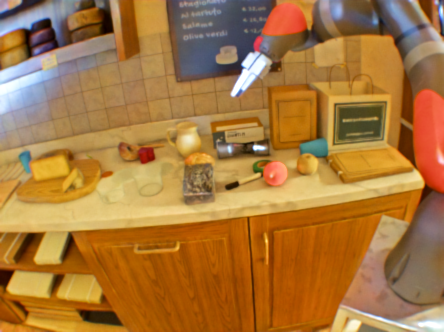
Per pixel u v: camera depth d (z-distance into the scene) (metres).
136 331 1.198
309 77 1.294
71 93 1.248
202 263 0.986
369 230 0.975
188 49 1.194
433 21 0.923
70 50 0.937
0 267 1.027
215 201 0.914
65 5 1.038
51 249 1.100
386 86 1.332
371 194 0.893
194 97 1.311
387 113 1.066
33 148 1.344
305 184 0.945
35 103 1.246
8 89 1.188
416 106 0.515
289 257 1.000
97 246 0.937
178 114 1.344
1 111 1.237
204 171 0.994
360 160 0.995
